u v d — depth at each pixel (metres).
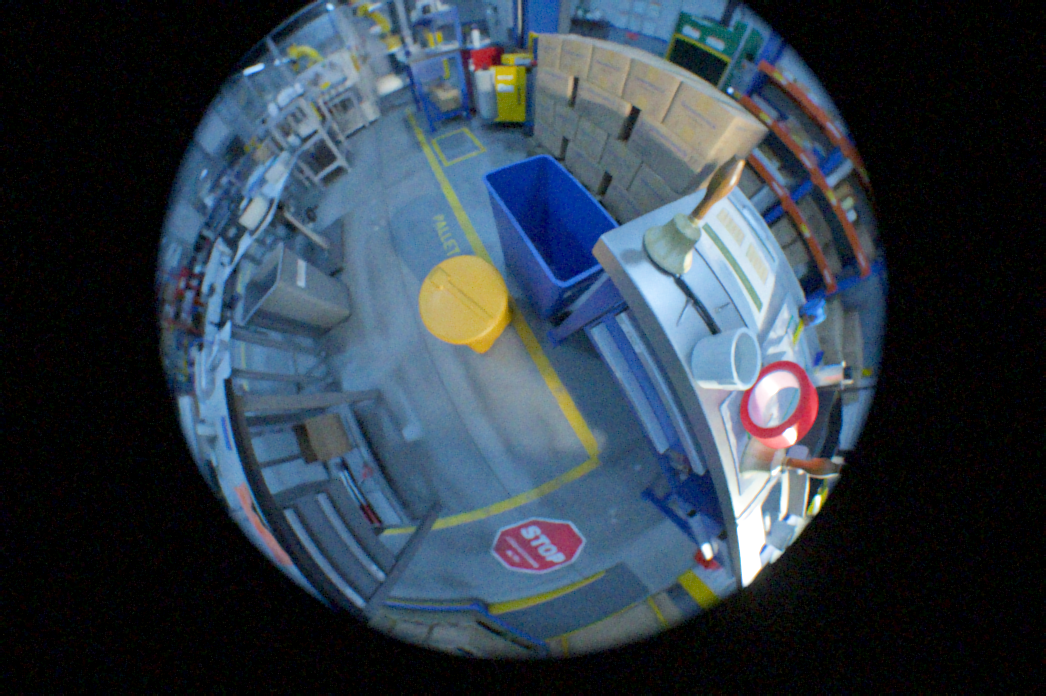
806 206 0.715
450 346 1.082
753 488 0.112
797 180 0.821
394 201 1.442
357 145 1.893
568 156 1.155
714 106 0.302
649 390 0.379
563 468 0.863
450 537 0.675
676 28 0.646
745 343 0.155
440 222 1.349
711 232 0.260
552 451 0.898
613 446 0.894
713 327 0.204
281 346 0.672
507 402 0.990
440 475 0.838
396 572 0.225
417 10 0.641
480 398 0.995
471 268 0.791
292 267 0.672
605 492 0.795
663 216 0.269
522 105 1.385
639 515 0.707
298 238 1.388
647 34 1.175
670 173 0.628
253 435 0.447
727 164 0.111
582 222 0.749
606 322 0.448
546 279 0.607
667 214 0.271
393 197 1.460
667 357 0.225
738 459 0.139
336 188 1.588
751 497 0.105
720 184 0.127
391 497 0.616
